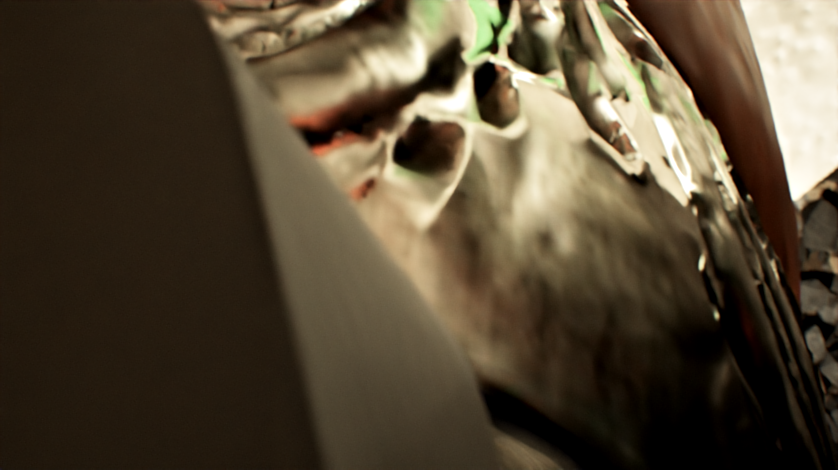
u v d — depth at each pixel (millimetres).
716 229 90
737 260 90
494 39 84
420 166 79
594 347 81
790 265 111
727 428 86
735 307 89
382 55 80
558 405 79
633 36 94
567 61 88
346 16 80
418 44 81
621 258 83
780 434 90
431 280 77
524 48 86
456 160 80
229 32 77
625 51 92
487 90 83
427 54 81
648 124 89
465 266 78
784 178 111
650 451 82
